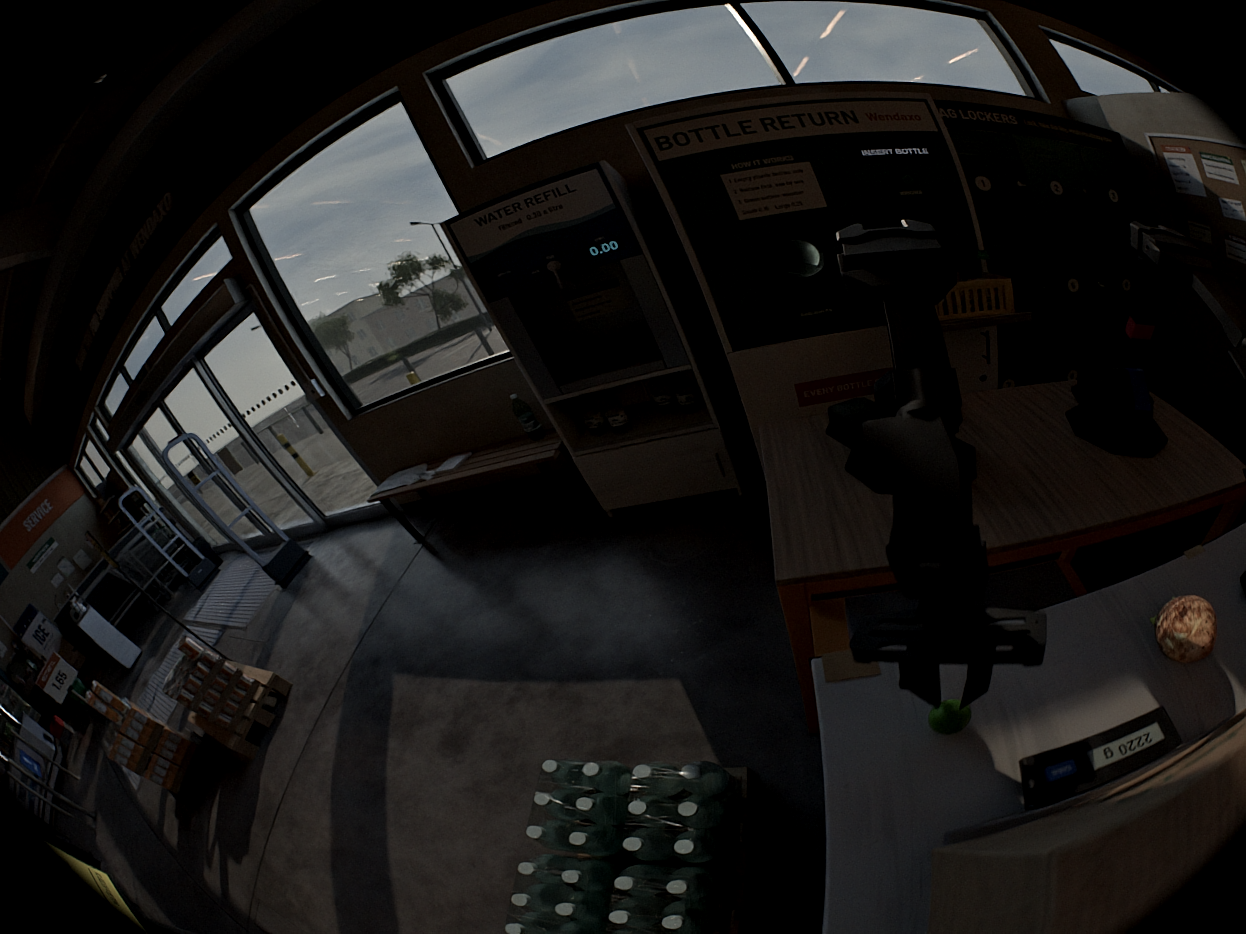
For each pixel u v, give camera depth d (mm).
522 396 2370
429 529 2778
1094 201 827
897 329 285
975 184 993
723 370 2169
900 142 767
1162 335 1118
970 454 581
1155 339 1188
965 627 248
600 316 1892
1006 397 689
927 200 888
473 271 1447
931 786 255
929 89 912
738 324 1277
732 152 892
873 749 315
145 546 3409
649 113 1276
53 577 2870
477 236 1346
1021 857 67
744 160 906
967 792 232
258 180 1354
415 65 980
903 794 260
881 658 290
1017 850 76
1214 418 904
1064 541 412
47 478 3076
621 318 1892
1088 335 1293
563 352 1932
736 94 1160
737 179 953
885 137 768
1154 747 136
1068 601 348
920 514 232
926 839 207
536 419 2291
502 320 1589
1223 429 851
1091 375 566
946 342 1191
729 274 1168
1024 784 201
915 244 292
